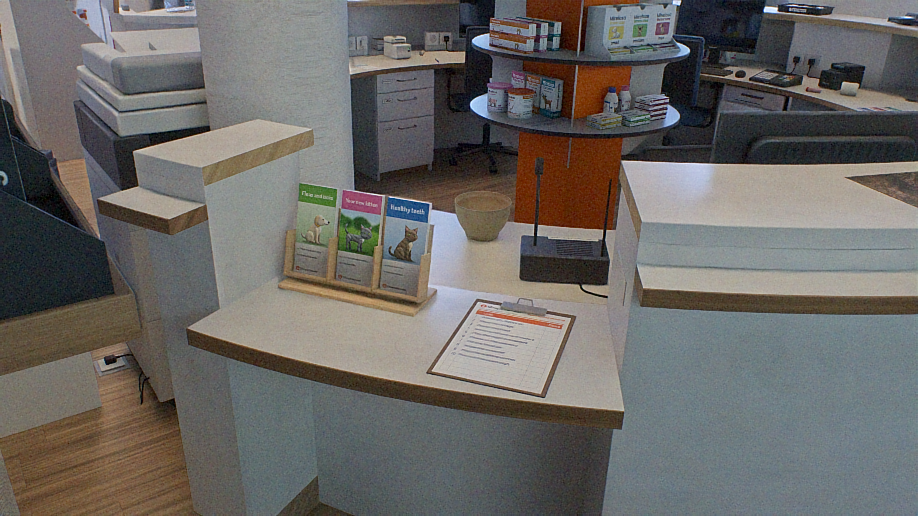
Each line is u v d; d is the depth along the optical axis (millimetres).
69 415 2466
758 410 1365
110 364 2739
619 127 3151
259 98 1867
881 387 1357
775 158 1630
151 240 1612
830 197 1352
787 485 1443
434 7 5414
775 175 1469
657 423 1386
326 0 1850
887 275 1227
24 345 489
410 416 1853
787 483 1441
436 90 5385
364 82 4666
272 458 1867
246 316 1544
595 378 1356
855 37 4303
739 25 4674
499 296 1652
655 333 1306
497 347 1441
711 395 1353
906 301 1160
